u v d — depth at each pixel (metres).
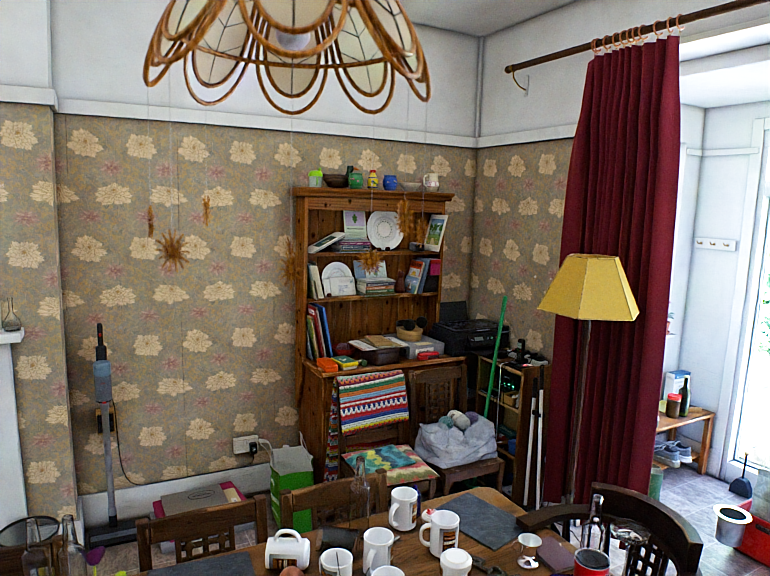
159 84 2.780
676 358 3.943
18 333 2.321
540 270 3.274
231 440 3.254
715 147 3.633
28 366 2.476
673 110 2.331
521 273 3.423
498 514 1.877
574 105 2.975
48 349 2.505
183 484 3.135
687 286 3.871
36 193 2.389
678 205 3.714
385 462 2.785
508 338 3.561
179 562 1.616
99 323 2.724
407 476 2.679
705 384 3.778
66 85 2.585
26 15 2.264
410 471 2.715
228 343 3.158
